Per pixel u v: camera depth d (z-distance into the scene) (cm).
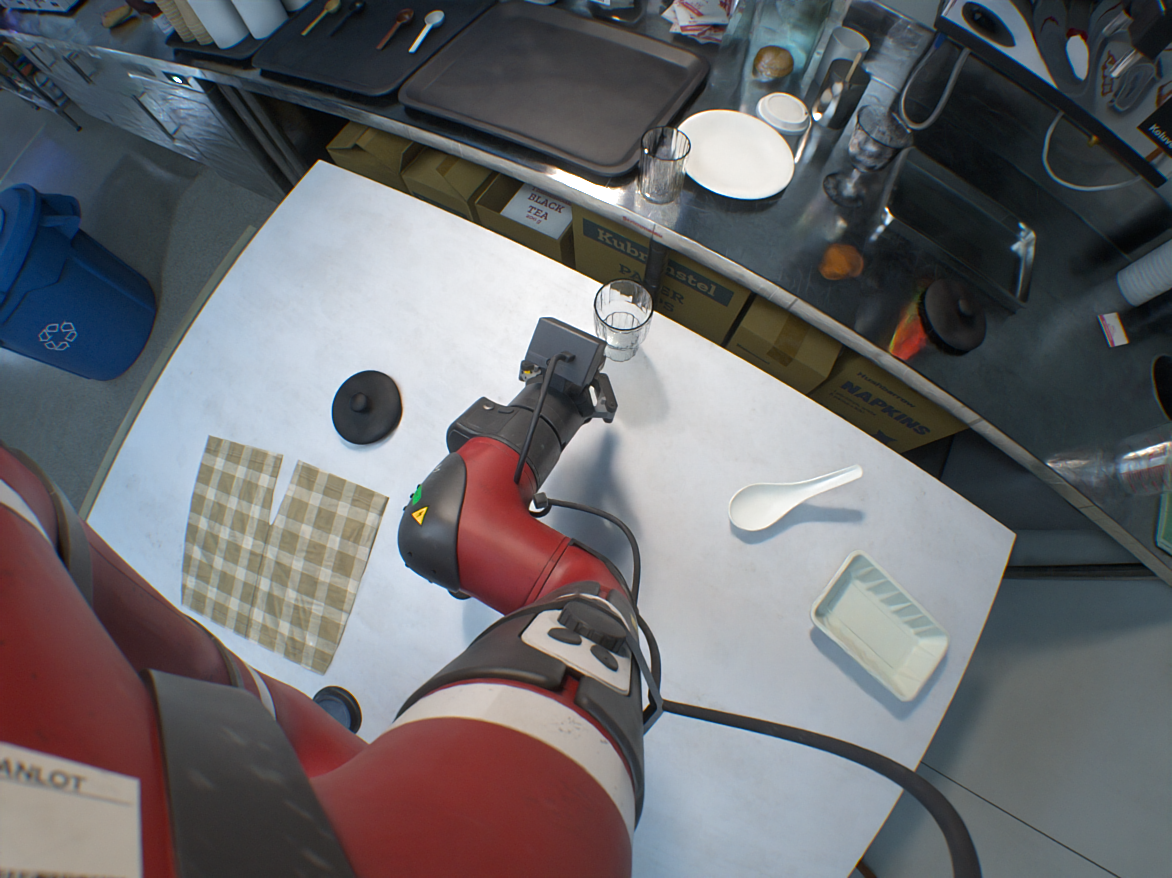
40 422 158.7
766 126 69.4
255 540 70.0
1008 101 61.7
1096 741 64.5
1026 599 107.1
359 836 6.1
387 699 65.1
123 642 13.4
